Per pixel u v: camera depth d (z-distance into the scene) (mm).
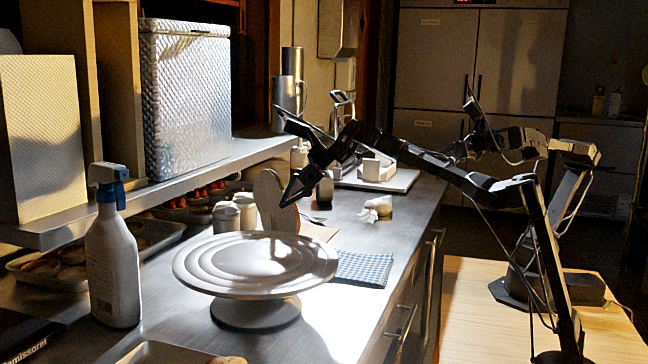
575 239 3782
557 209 1385
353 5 2619
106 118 1075
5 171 821
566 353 878
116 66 1036
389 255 1117
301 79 1924
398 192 1674
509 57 3755
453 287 1439
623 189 3865
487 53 3800
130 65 1023
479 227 3997
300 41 2354
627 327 1240
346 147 1012
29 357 735
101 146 969
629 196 3862
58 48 932
